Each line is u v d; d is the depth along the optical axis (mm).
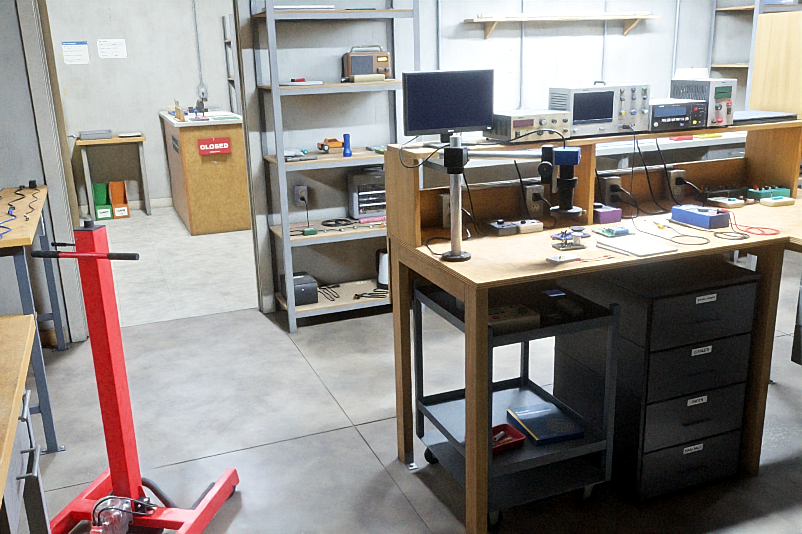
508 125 2378
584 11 4726
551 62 4732
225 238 6283
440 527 2400
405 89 2308
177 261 5620
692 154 4660
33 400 3390
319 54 4186
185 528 2293
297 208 4359
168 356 3839
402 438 2749
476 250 2326
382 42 4300
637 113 2544
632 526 2378
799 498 2499
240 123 6314
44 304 3981
